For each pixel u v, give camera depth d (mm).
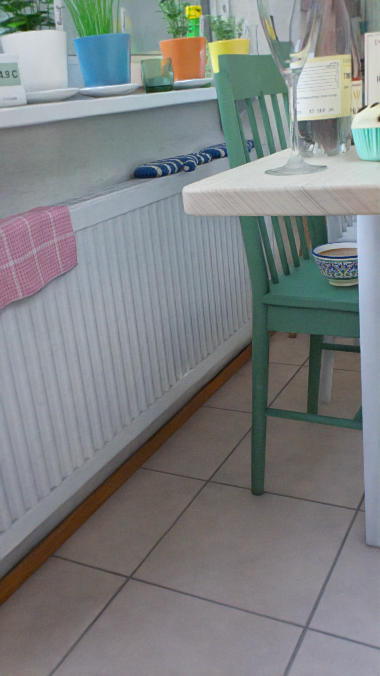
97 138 1352
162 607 1145
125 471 1523
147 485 1508
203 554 1266
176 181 1456
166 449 1653
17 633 1121
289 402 1829
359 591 1135
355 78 817
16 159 1150
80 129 1301
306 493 1420
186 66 1495
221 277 1709
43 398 1115
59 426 1159
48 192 1231
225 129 1173
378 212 550
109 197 1238
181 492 1469
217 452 1615
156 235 1402
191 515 1385
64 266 1122
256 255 1229
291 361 2094
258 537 1297
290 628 1073
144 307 1390
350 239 1606
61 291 1136
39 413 1115
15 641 1105
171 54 1491
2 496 1044
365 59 913
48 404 1135
